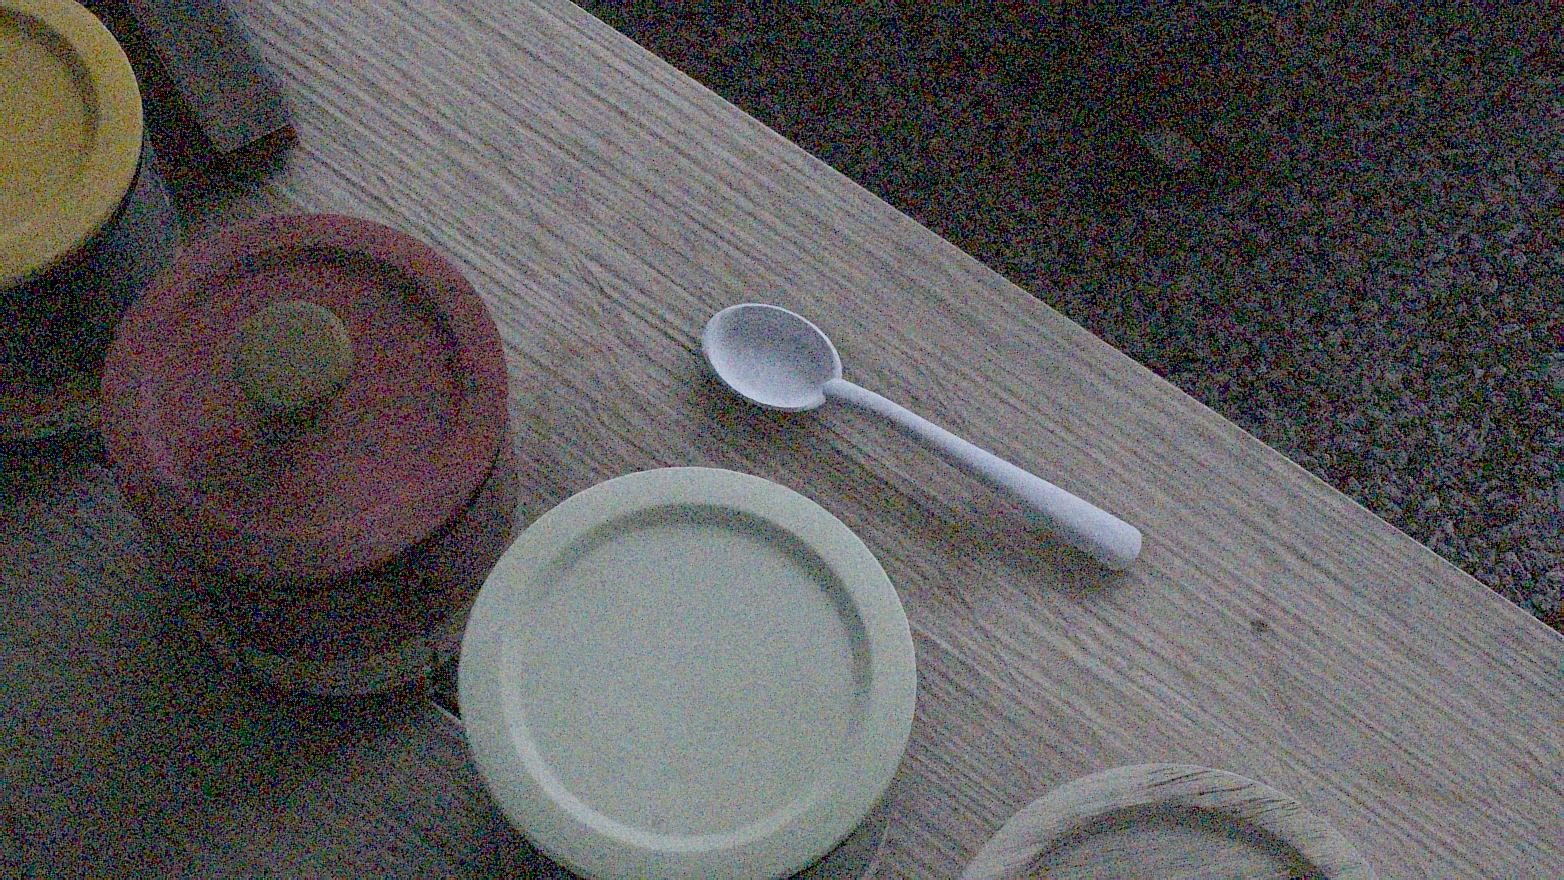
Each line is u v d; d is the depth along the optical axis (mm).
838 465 910
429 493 780
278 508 780
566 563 760
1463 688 885
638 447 911
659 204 943
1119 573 897
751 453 911
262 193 943
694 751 742
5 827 862
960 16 1823
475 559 821
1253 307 1750
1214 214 1768
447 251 936
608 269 934
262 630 814
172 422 789
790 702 747
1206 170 1785
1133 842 738
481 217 941
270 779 869
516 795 735
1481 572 1688
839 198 945
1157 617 892
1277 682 885
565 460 909
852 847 759
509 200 943
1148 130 1795
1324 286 1756
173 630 886
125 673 880
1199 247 1765
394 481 783
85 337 845
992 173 1782
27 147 814
